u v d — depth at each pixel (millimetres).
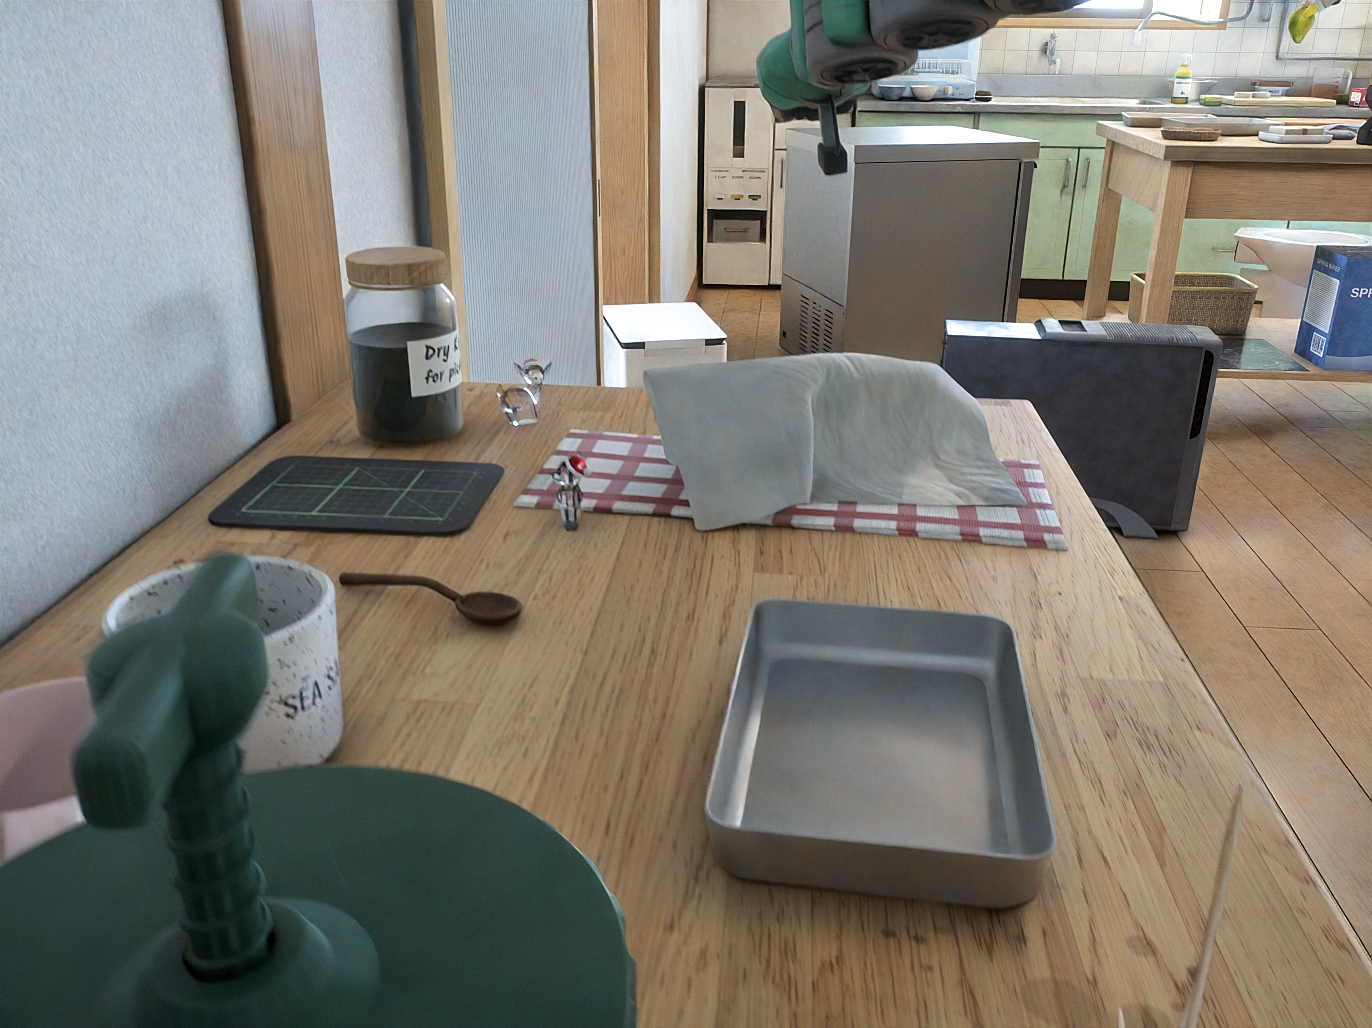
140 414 785
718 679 616
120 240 754
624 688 607
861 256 3788
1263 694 2203
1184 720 584
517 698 597
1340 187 3185
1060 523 812
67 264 699
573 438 956
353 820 326
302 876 305
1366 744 2052
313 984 262
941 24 664
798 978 424
